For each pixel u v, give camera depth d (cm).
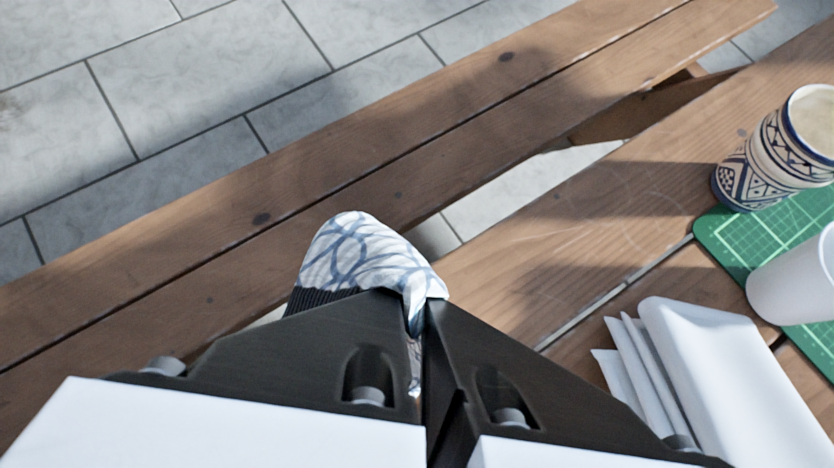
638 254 46.0
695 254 46.4
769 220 48.2
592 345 42.3
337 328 8.9
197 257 74.5
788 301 40.3
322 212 78.8
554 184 134.8
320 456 5.3
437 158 84.3
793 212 48.7
